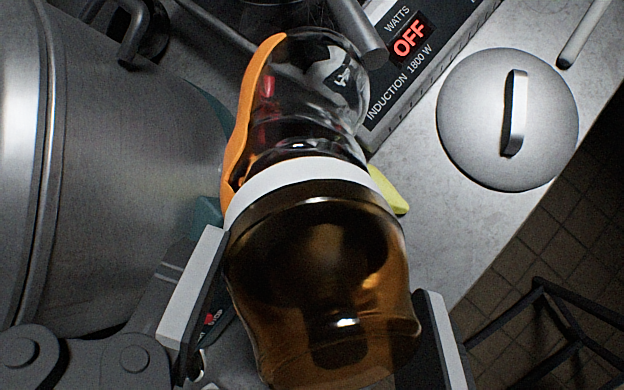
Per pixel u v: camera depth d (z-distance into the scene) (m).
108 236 0.221
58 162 0.171
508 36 0.383
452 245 0.392
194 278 0.070
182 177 0.299
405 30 0.342
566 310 0.965
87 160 0.196
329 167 0.097
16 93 0.151
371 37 0.198
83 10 0.263
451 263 0.390
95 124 0.204
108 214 0.218
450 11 0.341
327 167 0.097
